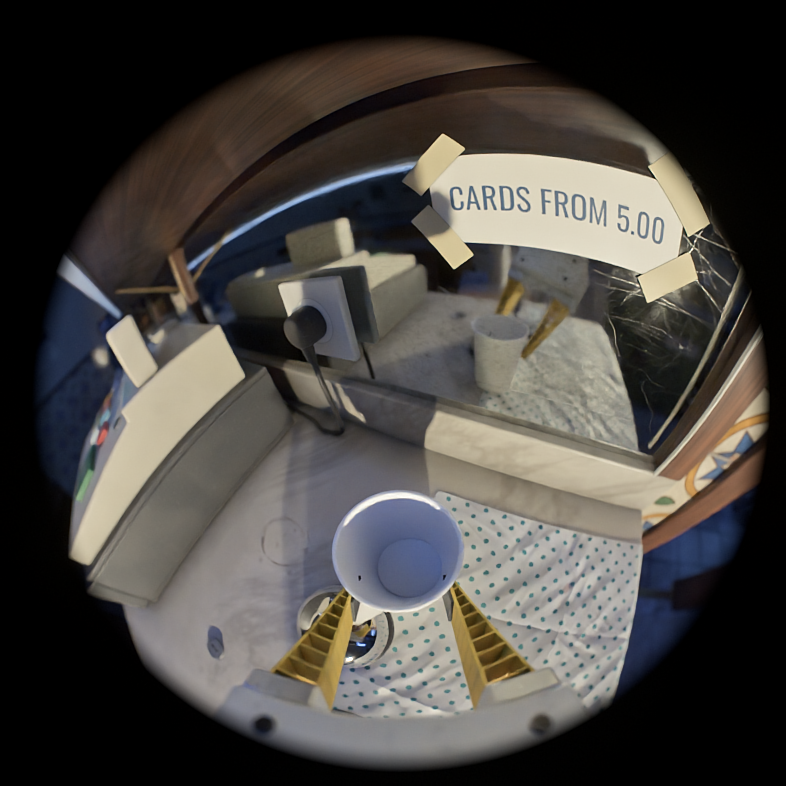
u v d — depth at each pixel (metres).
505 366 0.180
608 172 0.053
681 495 0.142
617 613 0.103
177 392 0.185
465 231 0.125
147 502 0.147
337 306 0.193
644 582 0.526
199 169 0.078
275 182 0.143
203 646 0.107
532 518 0.208
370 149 0.103
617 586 0.124
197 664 0.087
